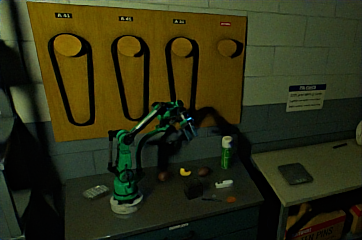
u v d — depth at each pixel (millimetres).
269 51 2226
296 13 2202
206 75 2065
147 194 1941
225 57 2075
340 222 2695
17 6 1499
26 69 1616
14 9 1499
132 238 1741
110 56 1757
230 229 2065
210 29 1954
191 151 2265
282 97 2444
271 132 2536
